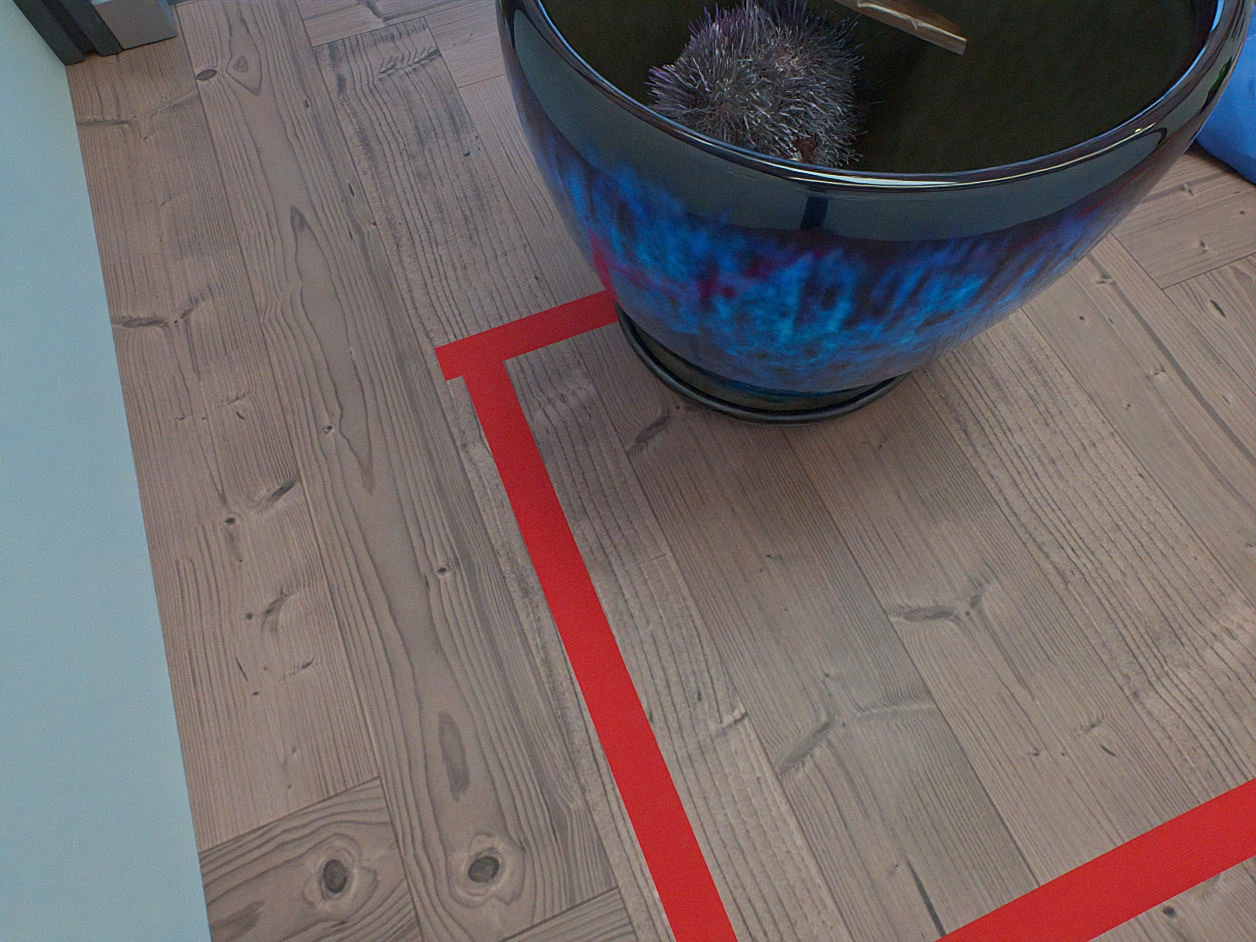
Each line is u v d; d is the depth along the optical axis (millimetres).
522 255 493
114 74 566
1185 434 435
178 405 450
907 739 369
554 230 501
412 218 506
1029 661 384
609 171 247
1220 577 400
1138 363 454
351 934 338
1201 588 398
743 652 387
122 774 321
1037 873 345
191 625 396
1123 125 227
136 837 315
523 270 488
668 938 336
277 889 346
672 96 362
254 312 477
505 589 402
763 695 378
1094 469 426
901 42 409
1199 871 345
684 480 426
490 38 578
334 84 560
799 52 345
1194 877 344
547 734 372
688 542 412
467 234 500
